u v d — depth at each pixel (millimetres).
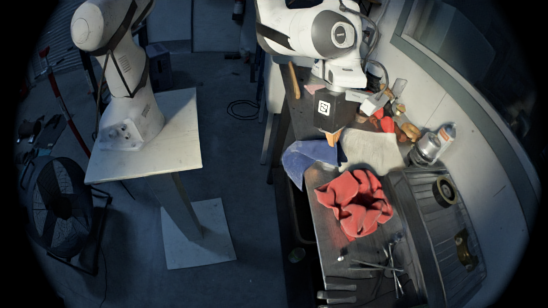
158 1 2114
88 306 544
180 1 2225
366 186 462
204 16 2451
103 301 632
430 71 634
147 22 2331
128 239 996
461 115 510
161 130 487
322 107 417
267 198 1435
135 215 1122
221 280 995
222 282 988
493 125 365
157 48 1838
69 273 621
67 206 659
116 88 326
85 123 1533
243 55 2887
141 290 805
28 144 1056
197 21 2490
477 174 436
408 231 402
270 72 1057
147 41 2574
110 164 383
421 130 727
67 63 2110
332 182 461
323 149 515
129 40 269
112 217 1051
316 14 258
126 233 1017
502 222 297
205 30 2635
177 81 2248
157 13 2268
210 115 1913
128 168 391
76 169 834
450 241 402
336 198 452
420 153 551
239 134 1806
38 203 786
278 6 320
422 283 309
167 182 628
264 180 1533
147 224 1109
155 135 468
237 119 1935
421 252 379
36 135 1171
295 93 711
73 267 617
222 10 2431
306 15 268
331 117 411
